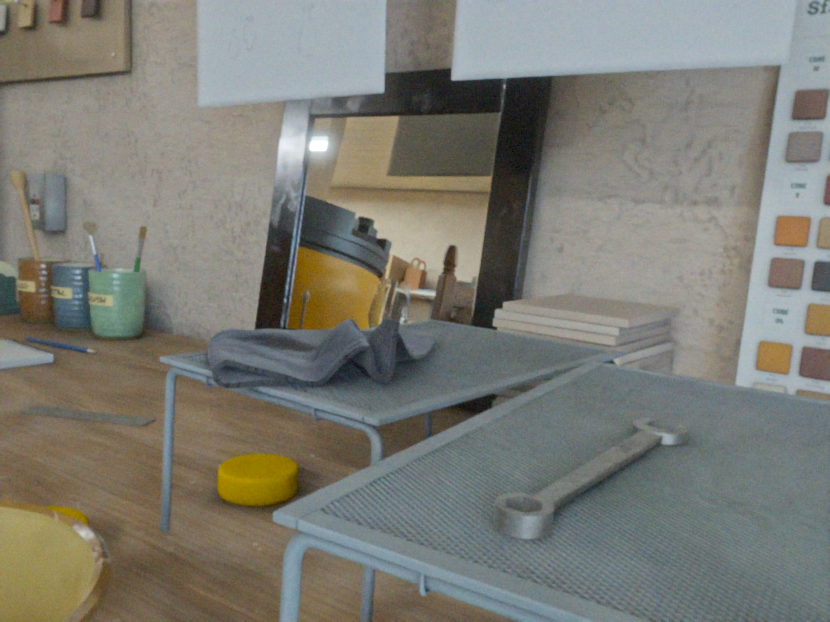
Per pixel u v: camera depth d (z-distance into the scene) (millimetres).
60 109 1563
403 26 1065
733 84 825
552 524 275
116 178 1476
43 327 1382
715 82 836
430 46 1042
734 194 833
